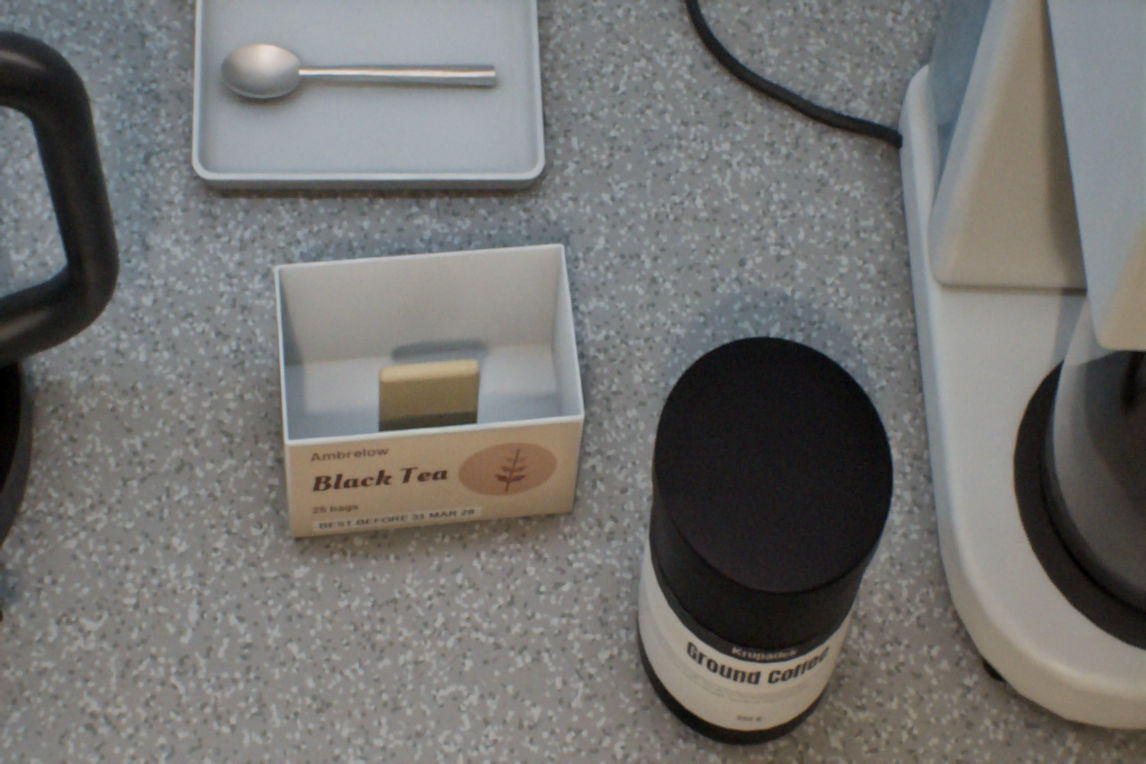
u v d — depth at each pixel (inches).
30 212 43.05
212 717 38.78
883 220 44.41
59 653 39.10
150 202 43.35
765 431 36.43
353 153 44.05
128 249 42.84
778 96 45.26
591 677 39.61
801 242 44.04
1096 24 32.16
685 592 36.58
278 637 39.52
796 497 35.93
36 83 34.69
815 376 36.96
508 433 38.89
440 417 40.23
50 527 40.15
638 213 44.06
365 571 40.20
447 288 40.86
